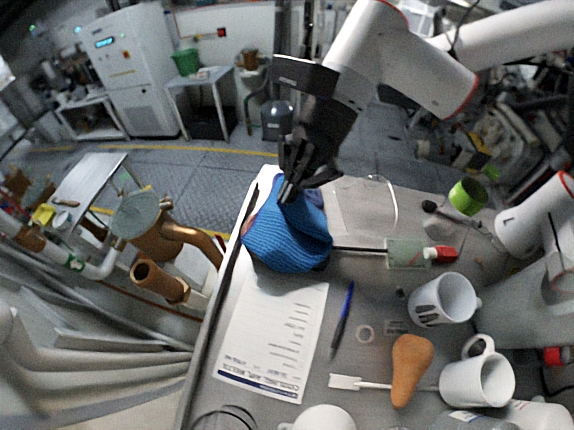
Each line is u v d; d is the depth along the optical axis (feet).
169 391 1.385
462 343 0.973
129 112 5.382
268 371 0.946
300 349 1.007
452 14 6.846
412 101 8.296
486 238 1.355
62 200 1.809
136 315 3.244
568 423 0.295
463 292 0.920
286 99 5.881
